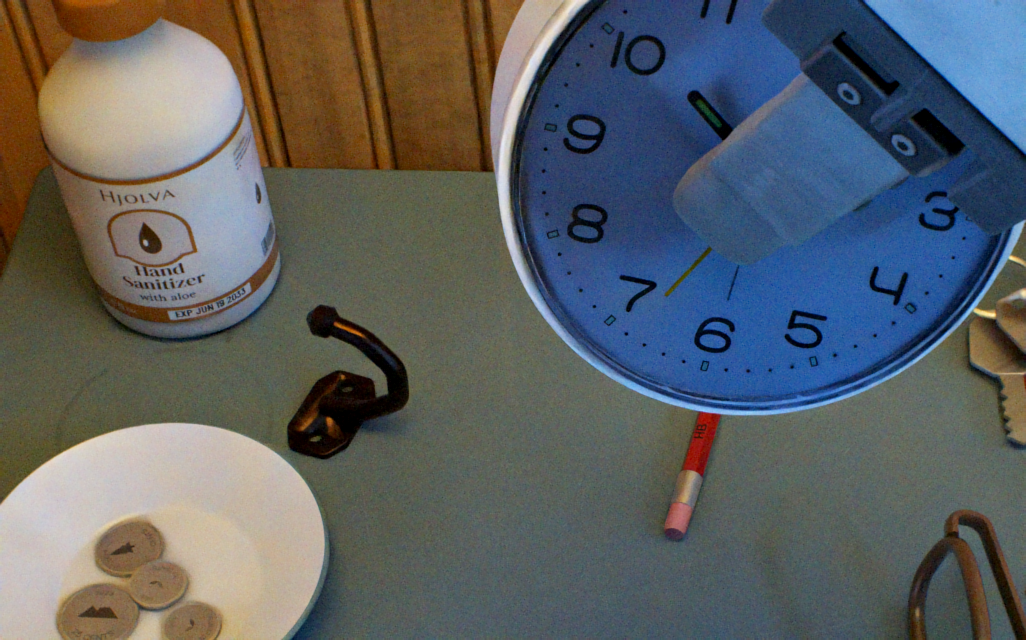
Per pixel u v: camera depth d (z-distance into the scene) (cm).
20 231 73.7
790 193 33.0
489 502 64.5
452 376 67.9
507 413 66.7
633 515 63.8
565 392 67.1
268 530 62.8
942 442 64.8
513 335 68.9
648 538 63.2
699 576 62.2
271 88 74.5
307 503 62.0
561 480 64.8
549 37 36.3
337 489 65.2
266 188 74.2
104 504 63.9
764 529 63.1
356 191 73.8
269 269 69.6
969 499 63.3
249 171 66.2
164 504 64.2
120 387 68.6
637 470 64.9
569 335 38.9
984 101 26.4
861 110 29.6
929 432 65.1
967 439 64.8
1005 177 27.5
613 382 67.3
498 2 69.8
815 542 62.7
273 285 70.4
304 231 72.6
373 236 72.3
